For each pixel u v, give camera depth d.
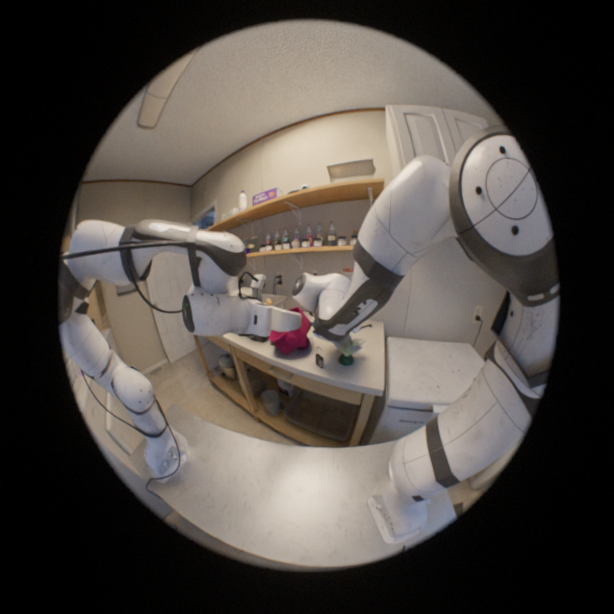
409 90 0.303
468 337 0.645
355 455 0.351
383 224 0.169
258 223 1.228
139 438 0.326
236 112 0.618
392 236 0.166
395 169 0.572
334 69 0.312
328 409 1.065
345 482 0.264
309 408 1.086
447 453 0.075
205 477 0.224
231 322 0.281
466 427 0.073
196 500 0.137
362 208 0.835
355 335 0.789
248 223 1.283
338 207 0.902
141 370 1.194
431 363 0.534
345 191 0.713
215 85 0.314
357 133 0.685
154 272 1.377
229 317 0.274
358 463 0.320
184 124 0.529
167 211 1.479
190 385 1.334
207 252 0.234
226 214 1.091
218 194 1.418
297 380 0.648
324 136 0.786
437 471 0.068
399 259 0.181
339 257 0.984
